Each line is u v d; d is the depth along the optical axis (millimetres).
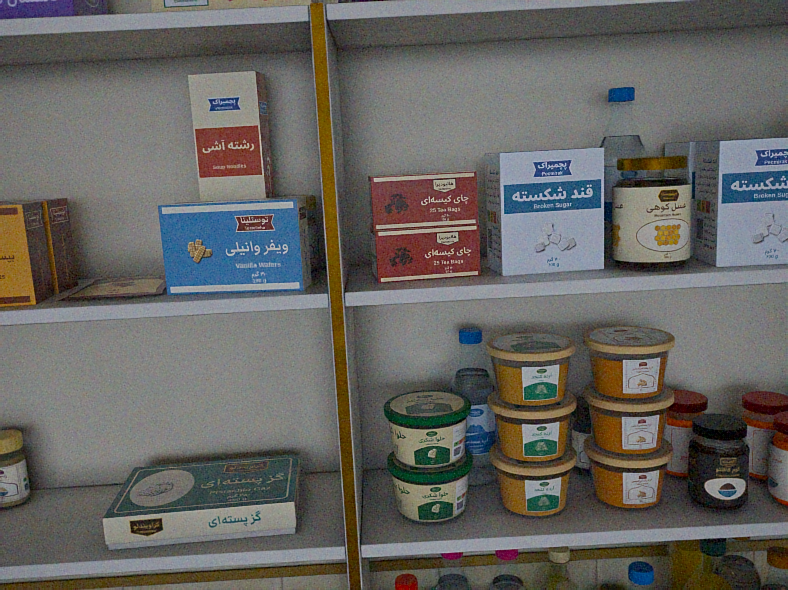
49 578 1192
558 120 1078
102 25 824
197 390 1141
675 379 1151
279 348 1131
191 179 1084
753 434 1048
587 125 1080
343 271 899
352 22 846
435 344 1134
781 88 1075
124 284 963
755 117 1082
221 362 1134
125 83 1058
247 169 999
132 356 1130
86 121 1067
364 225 1100
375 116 1072
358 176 1087
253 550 942
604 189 1011
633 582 1027
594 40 1059
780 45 1065
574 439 1107
